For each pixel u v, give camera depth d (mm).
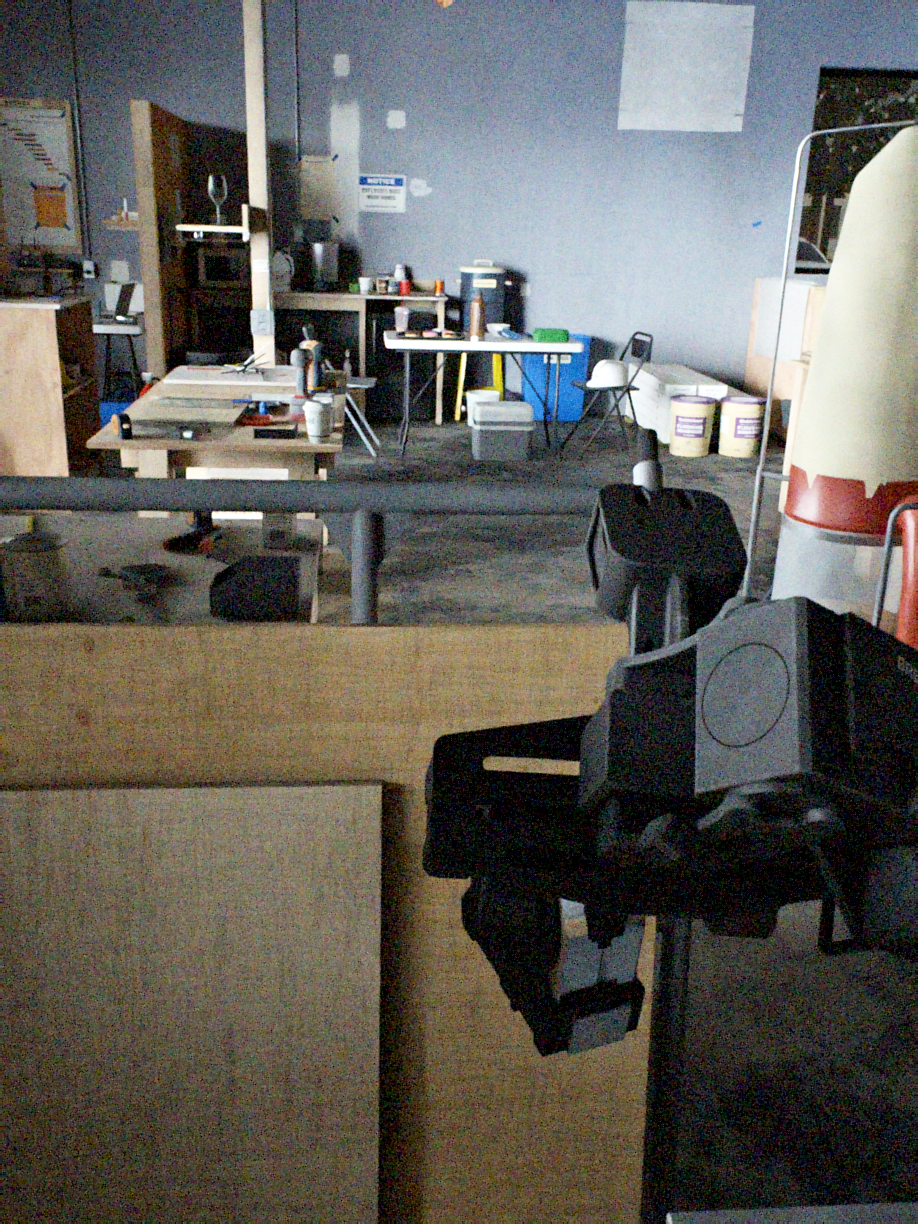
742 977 2366
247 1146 1236
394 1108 1263
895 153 2659
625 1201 1312
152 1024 1197
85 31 8106
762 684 274
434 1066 1256
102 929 1171
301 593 2058
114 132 8321
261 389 4510
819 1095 2057
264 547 2361
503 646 1163
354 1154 1249
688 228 8852
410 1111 1265
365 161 8513
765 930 409
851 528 2822
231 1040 1209
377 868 1182
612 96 8510
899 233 2647
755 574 5112
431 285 8805
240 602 1957
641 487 404
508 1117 1277
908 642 2750
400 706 1167
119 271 8621
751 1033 2205
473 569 5057
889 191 2645
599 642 1170
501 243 8774
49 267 8410
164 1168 1233
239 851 1166
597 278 8915
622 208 8765
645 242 8859
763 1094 2054
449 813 367
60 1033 1191
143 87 8244
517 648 1164
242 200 8531
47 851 1149
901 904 301
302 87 8324
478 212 8690
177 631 1132
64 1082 1202
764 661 276
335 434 3733
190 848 1161
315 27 8209
